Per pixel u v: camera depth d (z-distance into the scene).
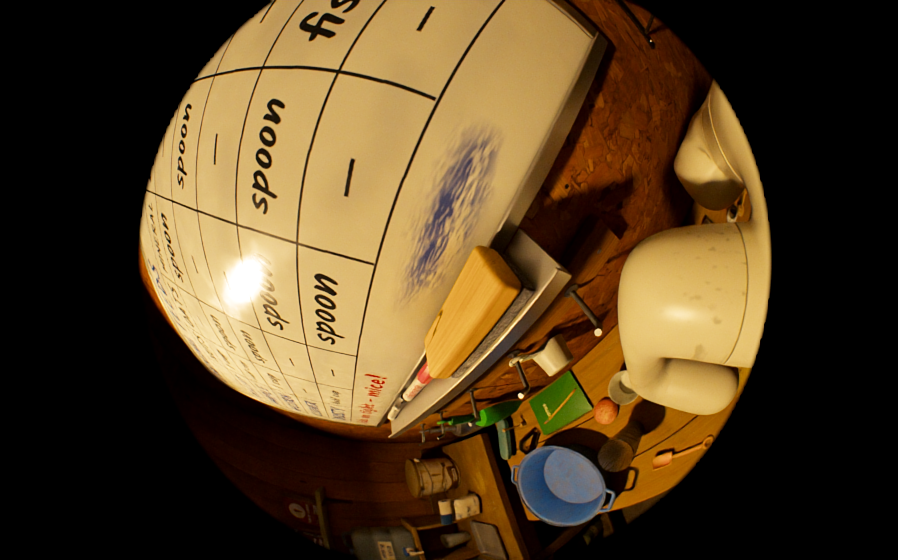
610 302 0.315
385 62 0.071
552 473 0.326
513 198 0.138
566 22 0.056
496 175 0.127
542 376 0.458
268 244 0.112
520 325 0.116
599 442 0.281
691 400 0.062
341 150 0.096
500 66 0.084
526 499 0.268
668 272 0.057
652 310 0.064
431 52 0.073
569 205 0.169
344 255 0.135
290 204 0.103
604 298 0.295
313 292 0.146
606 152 0.142
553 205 0.165
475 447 0.614
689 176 0.077
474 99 0.096
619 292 0.095
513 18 0.059
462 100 0.095
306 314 0.157
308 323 0.164
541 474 0.346
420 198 0.126
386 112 0.091
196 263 0.086
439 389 0.193
